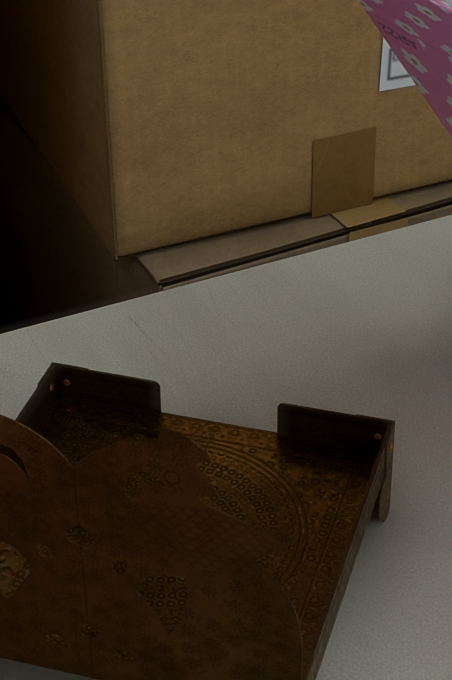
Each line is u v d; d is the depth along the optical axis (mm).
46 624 547
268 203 1032
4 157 1241
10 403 748
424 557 653
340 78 1001
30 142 1163
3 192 1274
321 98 1003
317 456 659
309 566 602
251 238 1035
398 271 843
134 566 517
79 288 1149
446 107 662
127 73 936
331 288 830
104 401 692
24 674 601
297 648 515
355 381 759
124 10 913
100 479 498
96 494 503
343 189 1051
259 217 1036
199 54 949
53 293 1217
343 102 1012
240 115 985
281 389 755
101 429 677
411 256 856
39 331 800
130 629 535
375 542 662
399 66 1014
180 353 781
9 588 595
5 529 525
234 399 748
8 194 1261
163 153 977
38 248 1222
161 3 920
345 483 644
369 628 619
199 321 805
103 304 1106
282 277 840
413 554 655
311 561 605
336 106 1012
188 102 964
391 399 746
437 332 794
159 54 938
